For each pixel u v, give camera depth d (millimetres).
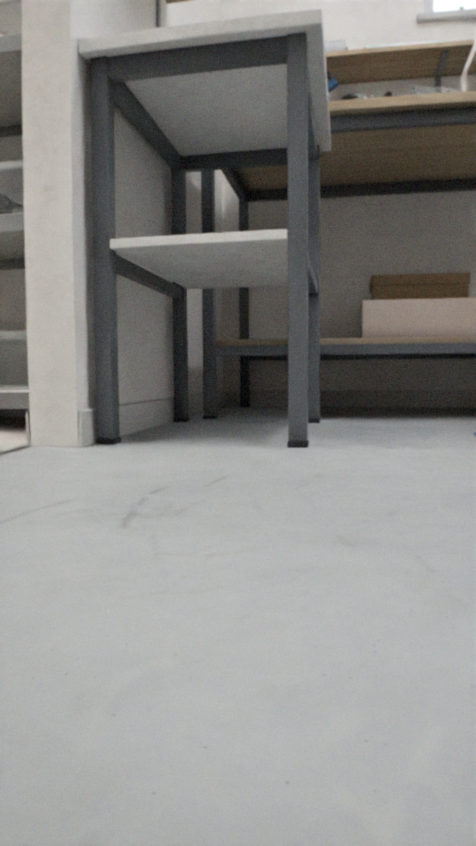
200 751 206
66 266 1066
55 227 1064
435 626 308
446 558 421
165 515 560
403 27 2155
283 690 247
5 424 1610
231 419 1727
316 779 190
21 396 1367
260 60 1020
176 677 258
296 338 1043
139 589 366
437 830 167
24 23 1043
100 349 1115
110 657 277
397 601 343
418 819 171
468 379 2222
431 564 409
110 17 1205
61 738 213
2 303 1859
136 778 191
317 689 247
